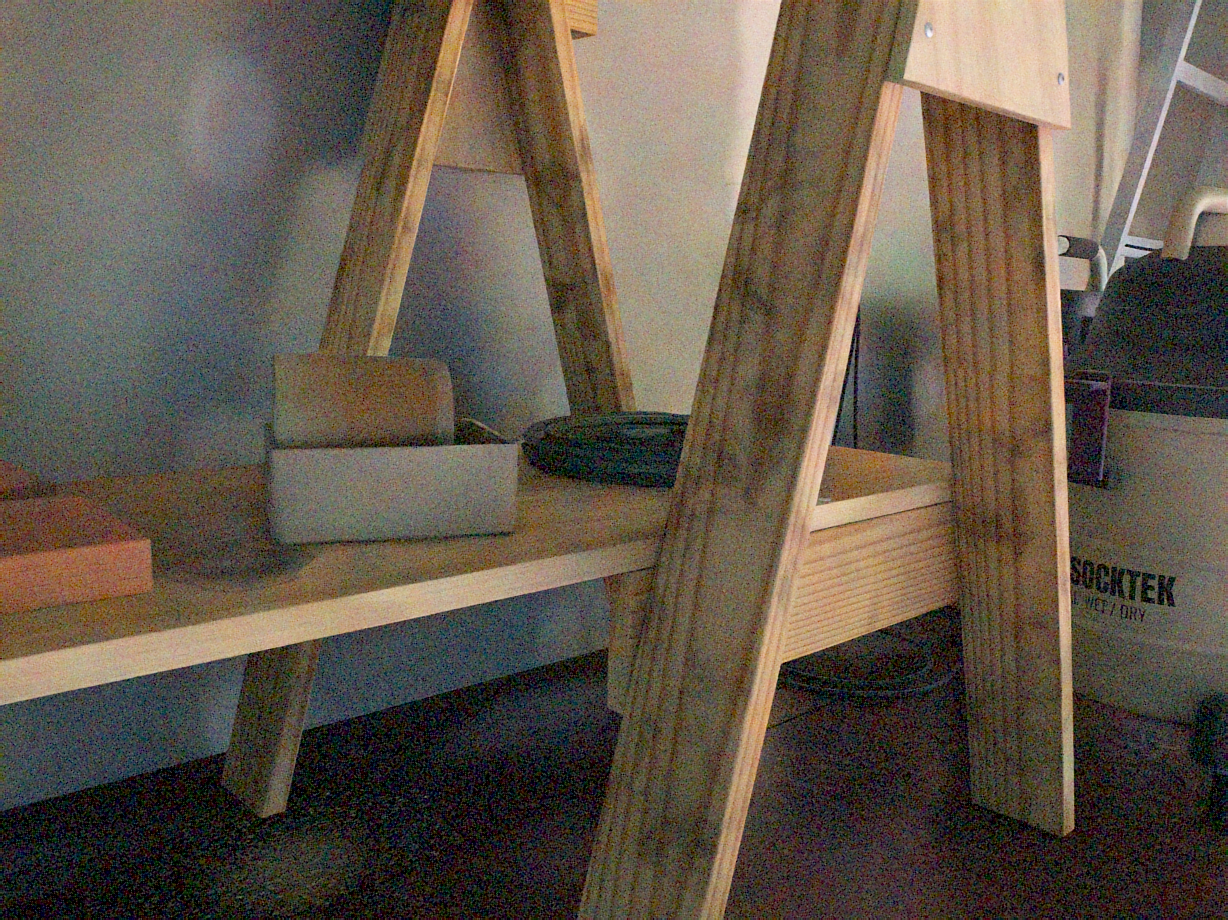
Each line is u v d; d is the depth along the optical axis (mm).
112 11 873
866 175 580
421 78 937
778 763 1041
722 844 570
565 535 634
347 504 597
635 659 636
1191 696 944
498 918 769
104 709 945
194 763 1002
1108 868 849
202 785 958
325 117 1017
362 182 978
